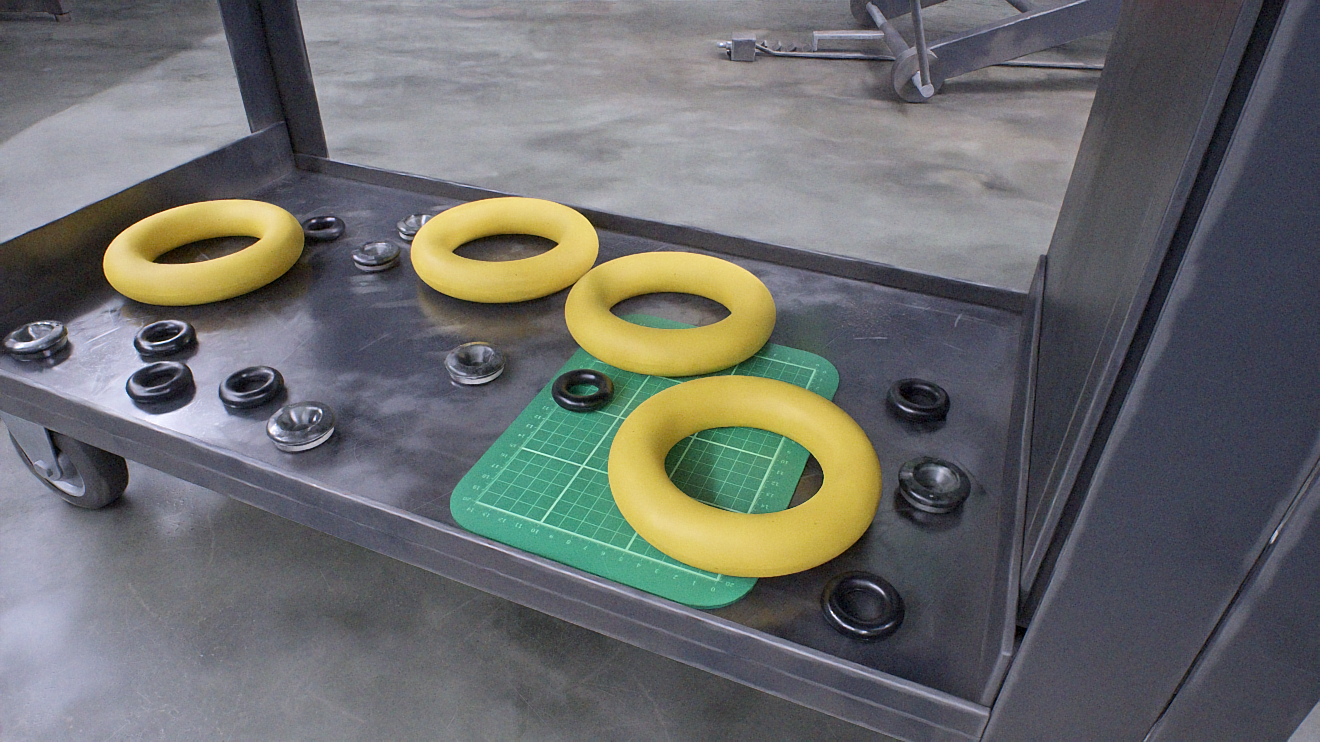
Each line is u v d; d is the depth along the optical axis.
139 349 0.571
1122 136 0.385
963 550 0.441
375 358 0.579
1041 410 0.433
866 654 0.387
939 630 0.399
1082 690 0.317
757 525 0.407
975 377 0.570
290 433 0.492
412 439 0.509
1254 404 0.234
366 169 0.822
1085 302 0.376
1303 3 0.183
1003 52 1.518
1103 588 0.288
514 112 1.467
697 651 0.398
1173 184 0.256
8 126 1.399
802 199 1.177
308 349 0.587
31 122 1.415
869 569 0.429
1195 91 0.256
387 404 0.537
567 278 0.641
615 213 0.738
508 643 0.568
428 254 0.640
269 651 0.559
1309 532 0.244
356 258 0.673
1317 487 0.236
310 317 0.621
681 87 1.599
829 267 0.685
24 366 0.565
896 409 0.530
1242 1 0.224
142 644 0.561
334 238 0.723
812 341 0.603
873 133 1.405
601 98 1.537
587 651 0.564
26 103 1.499
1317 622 0.259
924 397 0.550
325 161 0.837
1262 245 0.212
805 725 0.521
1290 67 0.190
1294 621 0.262
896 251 1.051
